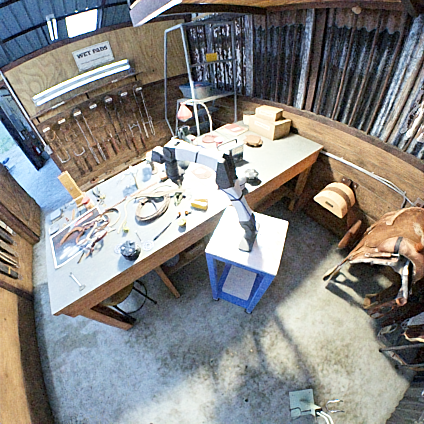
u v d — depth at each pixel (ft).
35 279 7.035
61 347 5.029
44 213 10.233
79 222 4.157
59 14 8.717
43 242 8.507
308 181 5.997
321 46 3.096
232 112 7.259
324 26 2.693
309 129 4.849
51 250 3.734
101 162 8.241
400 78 2.172
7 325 4.357
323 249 5.825
